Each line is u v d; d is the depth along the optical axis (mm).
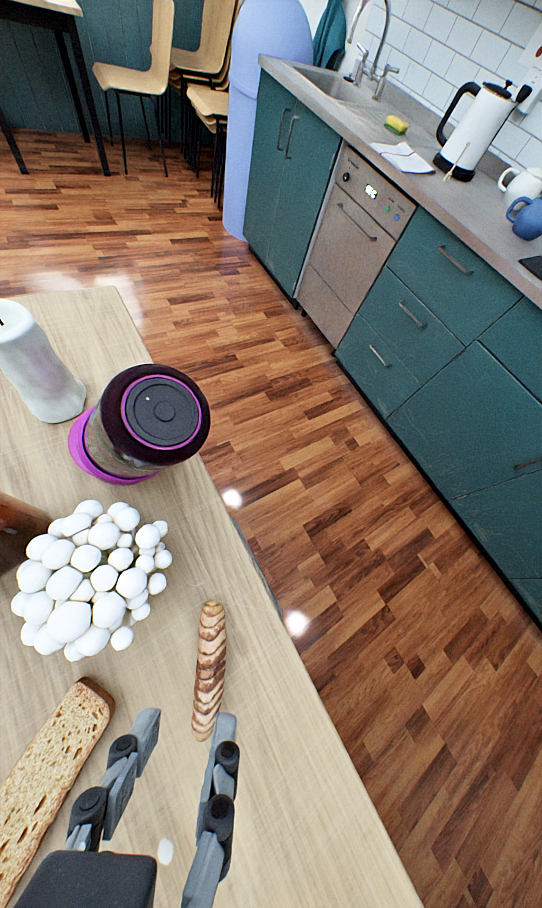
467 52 1160
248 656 241
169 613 243
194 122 2217
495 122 985
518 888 870
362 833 209
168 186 2263
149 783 196
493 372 991
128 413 165
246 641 246
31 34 1864
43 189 1885
